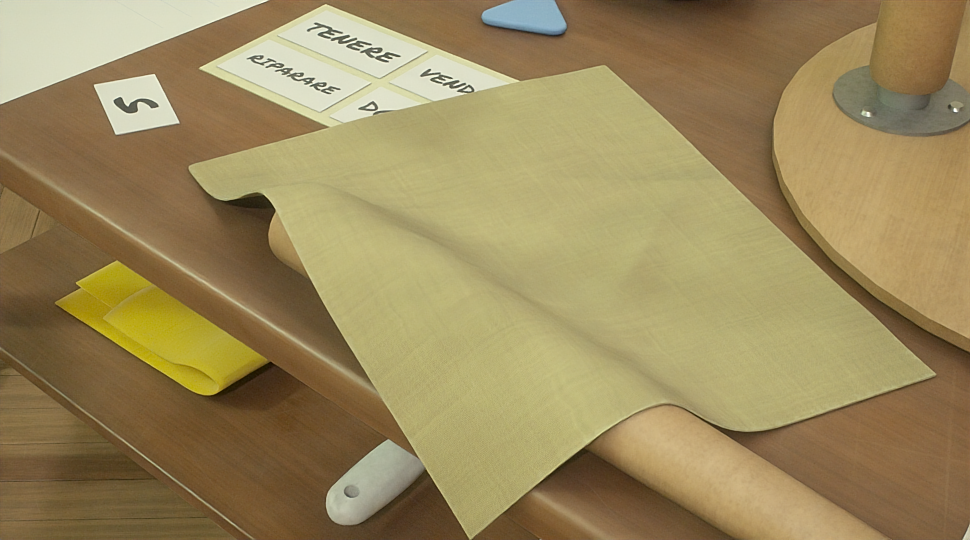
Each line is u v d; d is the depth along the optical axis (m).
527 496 0.540
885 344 0.603
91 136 0.723
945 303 0.604
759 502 0.502
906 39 0.687
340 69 0.776
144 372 1.000
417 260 0.588
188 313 1.030
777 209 0.681
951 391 0.584
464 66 0.779
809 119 0.709
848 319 0.613
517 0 0.830
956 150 0.689
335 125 0.733
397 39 0.801
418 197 0.682
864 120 0.705
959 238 0.634
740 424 0.560
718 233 0.663
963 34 0.778
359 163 0.705
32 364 1.005
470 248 0.643
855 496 0.538
